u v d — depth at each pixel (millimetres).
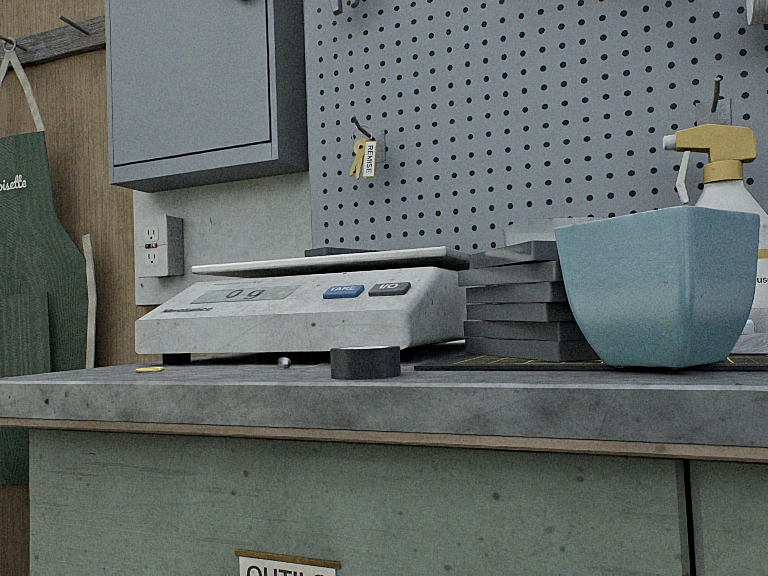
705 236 351
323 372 475
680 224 343
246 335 584
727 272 366
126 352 1316
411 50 932
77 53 1382
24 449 1352
